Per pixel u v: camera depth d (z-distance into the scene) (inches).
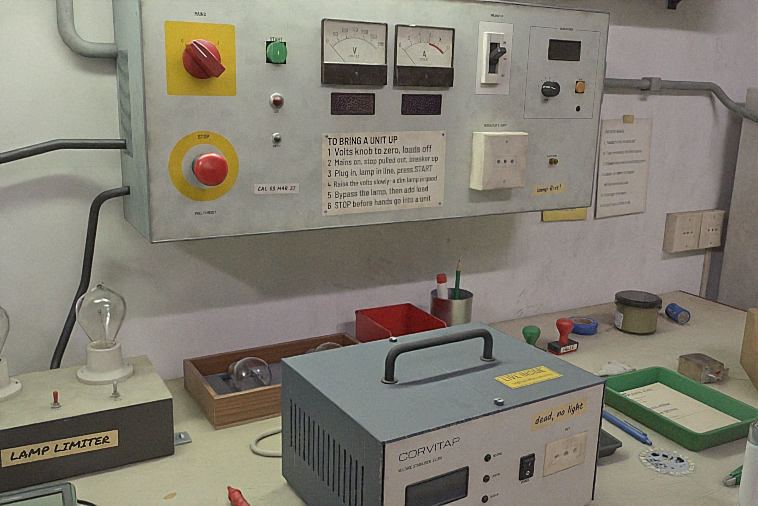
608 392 40.26
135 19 32.35
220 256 43.00
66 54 36.61
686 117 60.84
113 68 37.84
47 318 38.89
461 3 39.65
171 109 33.18
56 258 38.46
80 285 38.09
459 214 42.70
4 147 36.12
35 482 31.11
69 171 37.86
